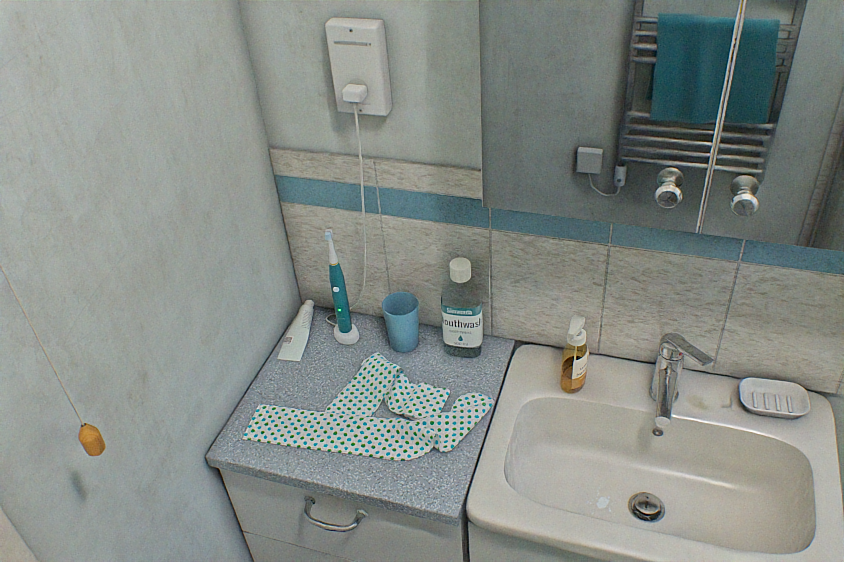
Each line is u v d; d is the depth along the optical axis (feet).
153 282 3.632
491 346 4.794
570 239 4.213
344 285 4.665
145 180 3.465
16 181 2.767
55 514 3.216
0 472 2.893
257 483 4.408
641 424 4.392
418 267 4.685
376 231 4.611
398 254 4.670
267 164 4.511
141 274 3.536
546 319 4.625
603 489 4.432
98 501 3.475
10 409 2.897
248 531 4.819
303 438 4.323
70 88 2.950
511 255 4.404
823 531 3.671
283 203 4.706
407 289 4.829
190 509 4.248
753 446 4.213
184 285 3.880
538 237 4.267
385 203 4.454
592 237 4.155
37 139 2.832
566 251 4.266
